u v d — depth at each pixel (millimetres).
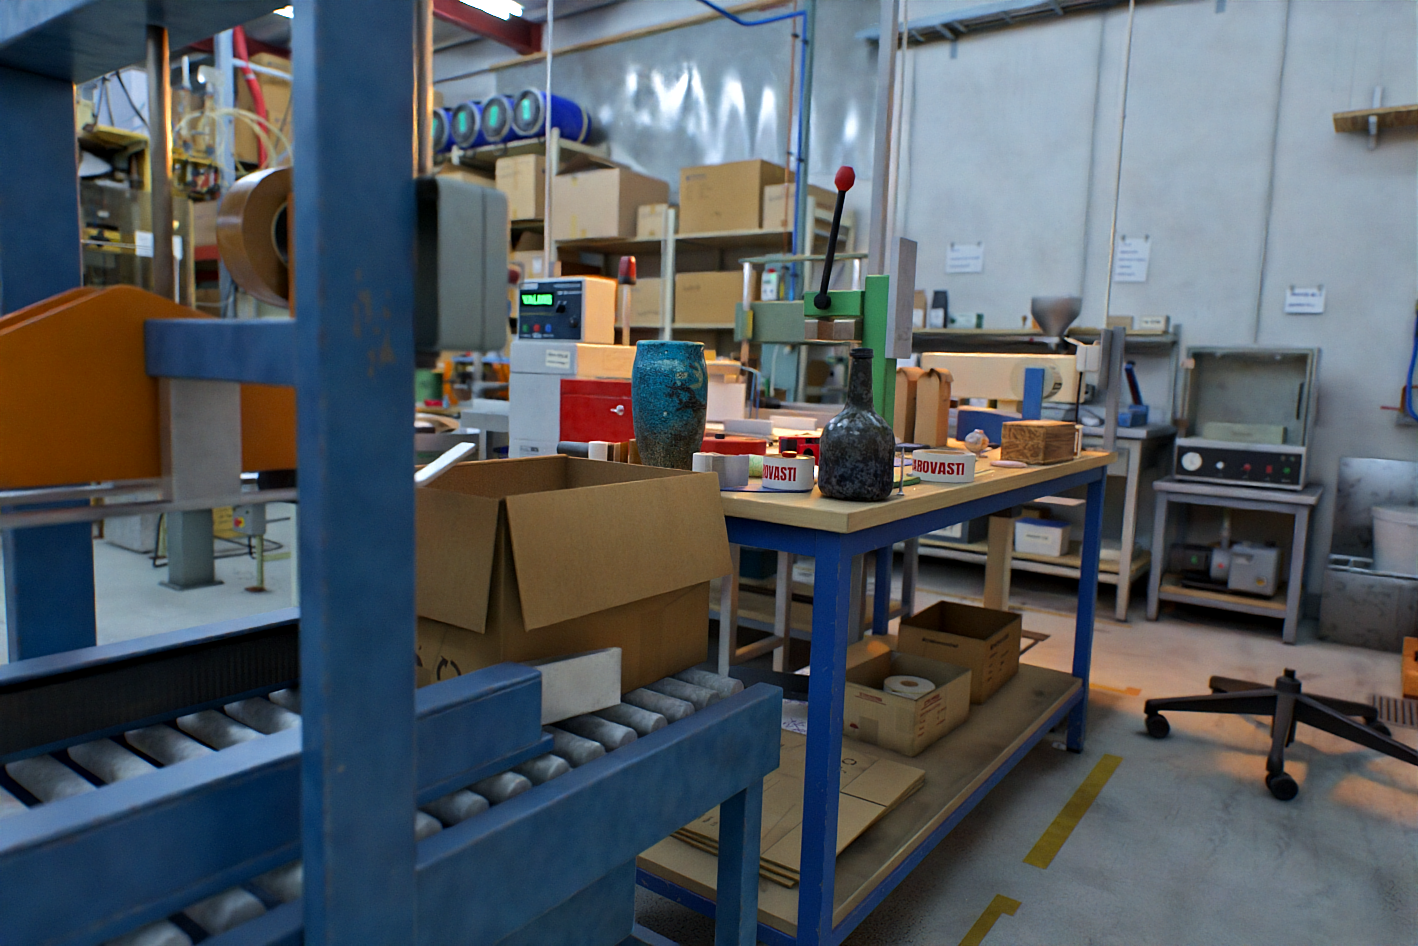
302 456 661
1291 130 4204
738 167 5345
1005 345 4971
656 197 6037
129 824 667
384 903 725
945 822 1776
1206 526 4520
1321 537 4245
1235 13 4300
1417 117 3810
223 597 3952
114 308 783
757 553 3655
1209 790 2411
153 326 793
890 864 1583
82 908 647
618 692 1119
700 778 1149
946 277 5202
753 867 1282
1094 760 2576
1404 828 2240
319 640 664
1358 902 1909
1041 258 4891
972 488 1649
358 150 647
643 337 6529
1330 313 4166
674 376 1475
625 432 2442
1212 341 4449
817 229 5205
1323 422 4210
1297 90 4181
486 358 6153
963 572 4988
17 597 1024
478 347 718
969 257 5115
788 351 4958
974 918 1804
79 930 648
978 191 5063
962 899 1868
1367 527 4136
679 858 1570
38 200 1004
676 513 1240
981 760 2015
